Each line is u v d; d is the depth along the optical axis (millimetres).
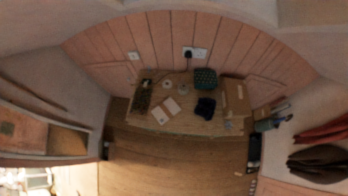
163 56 674
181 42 541
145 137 1356
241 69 642
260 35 336
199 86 708
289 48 287
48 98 448
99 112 1286
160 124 661
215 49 541
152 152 1275
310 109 371
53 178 831
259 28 298
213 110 636
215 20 362
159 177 1135
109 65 782
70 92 734
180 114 679
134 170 1173
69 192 800
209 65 691
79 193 852
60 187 782
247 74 672
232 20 331
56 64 488
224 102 643
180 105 702
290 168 417
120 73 903
